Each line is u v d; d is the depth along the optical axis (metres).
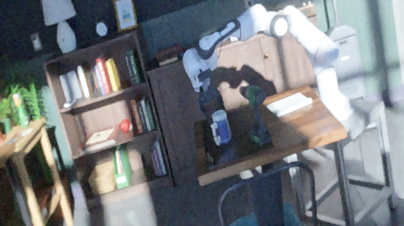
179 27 4.275
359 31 4.257
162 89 3.995
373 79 4.354
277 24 2.576
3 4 4.255
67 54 4.014
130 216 4.016
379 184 3.026
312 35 2.697
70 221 4.192
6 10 4.267
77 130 4.449
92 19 4.272
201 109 2.502
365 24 4.242
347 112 2.858
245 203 3.635
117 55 4.324
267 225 1.918
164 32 4.288
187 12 4.234
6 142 3.590
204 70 2.494
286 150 2.250
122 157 4.340
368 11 4.215
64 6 4.005
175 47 4.182
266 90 3.974
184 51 3.967
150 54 4.336
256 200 1.863
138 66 4.160
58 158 4.583
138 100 4.264
